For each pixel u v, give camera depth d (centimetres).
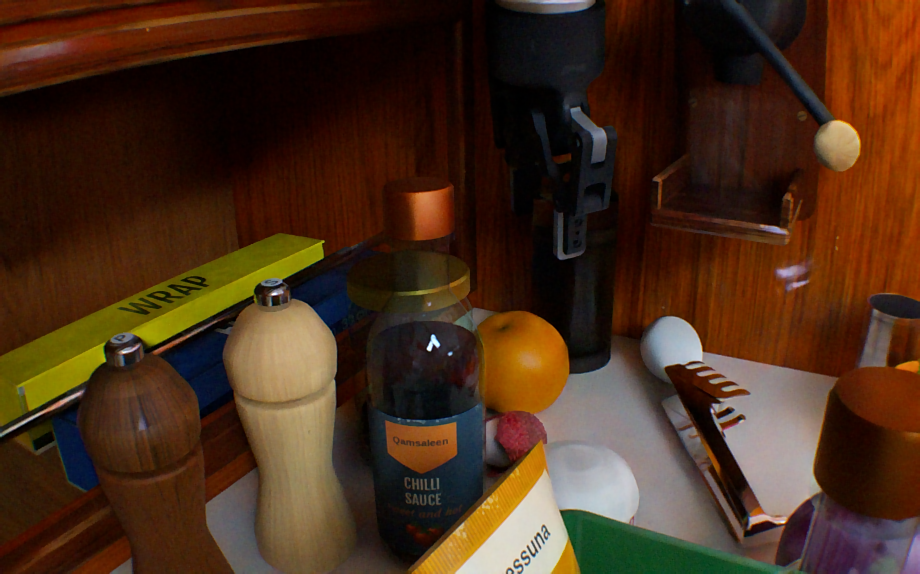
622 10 54.2
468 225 62.7
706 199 49.9
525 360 48.3
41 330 61.4
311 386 33.8
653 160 57.0
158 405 28.3
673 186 49.8
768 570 24.7
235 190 80.2
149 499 28.8
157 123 69.5
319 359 33.8
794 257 53.8
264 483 36.5
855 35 46.2
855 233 50.8
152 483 28.6
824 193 51.1
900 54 45.0
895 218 48.9
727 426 48.7
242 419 34.8
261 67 73.0
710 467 44.7
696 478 44.2
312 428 34.7
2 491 40.6
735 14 39.5
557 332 51.0
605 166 46.2
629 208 59.3
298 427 34.3
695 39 51.0
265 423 34.0
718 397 47.6
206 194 77.0
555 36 43.7
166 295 56.1
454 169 60.9
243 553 38.8
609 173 46.7
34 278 60.0
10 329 58.4
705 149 53.4
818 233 52.3
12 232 57.2
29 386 43.3
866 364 48.4
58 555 31.8
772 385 54.1
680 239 58.0
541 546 23.2
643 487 43.7
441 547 20.6
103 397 27.7
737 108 51.1
